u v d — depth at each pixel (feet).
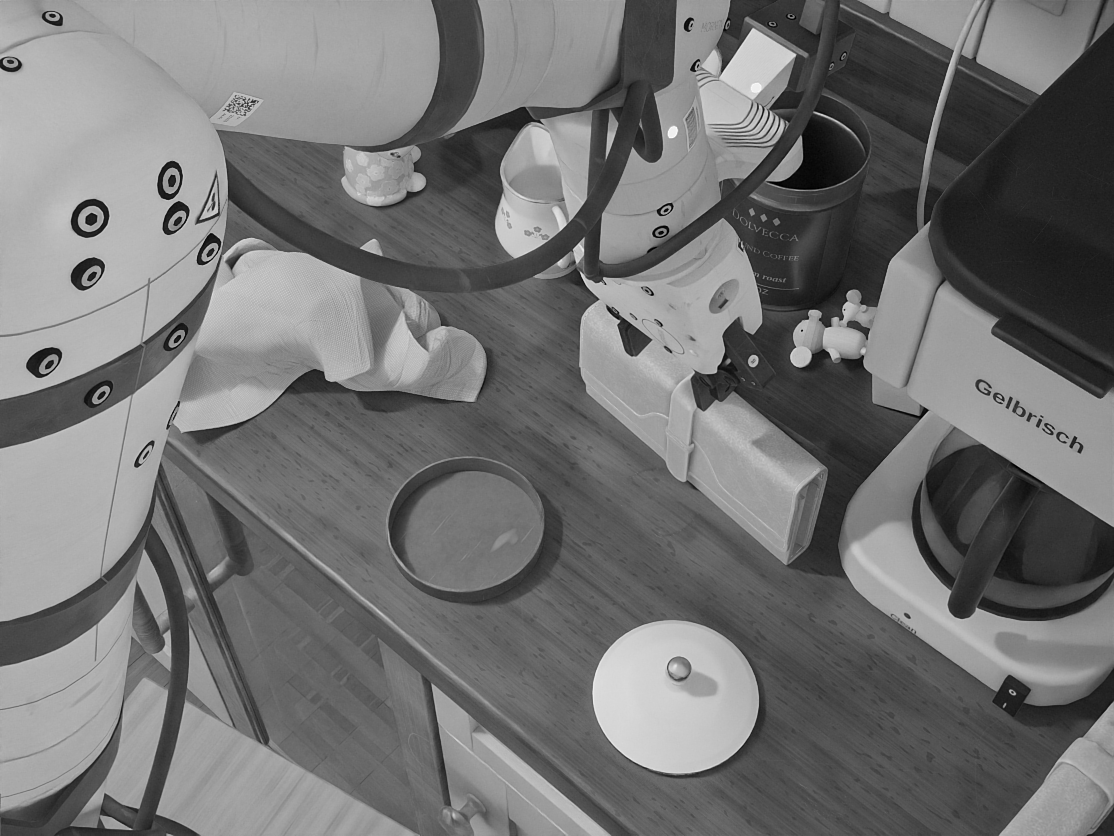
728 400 3.101
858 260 3.760
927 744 3.003
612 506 3.335
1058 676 2.934
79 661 1.441
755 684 3.053
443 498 3.343
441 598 3.188
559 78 1.719
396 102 1.491
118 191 0.989
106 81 1.005
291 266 3.342
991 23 3.638
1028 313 2.296
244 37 1.372
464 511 3.323
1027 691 2.935
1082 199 2.431
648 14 1.774
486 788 3.762
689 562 3.251
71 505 1.217
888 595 3.082
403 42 1.459
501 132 4.033
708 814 2.920
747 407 3.092
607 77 1.796
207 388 3.503
